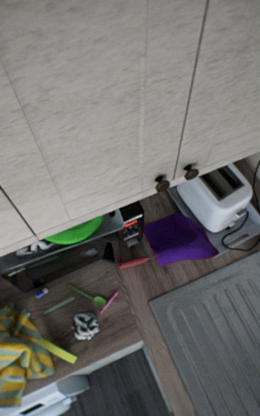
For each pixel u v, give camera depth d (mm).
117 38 448
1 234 744
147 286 1215
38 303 1194
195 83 584
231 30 514
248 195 1142
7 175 585
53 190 683
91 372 1937
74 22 404
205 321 1172
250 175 1303
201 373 1108
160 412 1856
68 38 419
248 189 1151
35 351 1126
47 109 502
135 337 1147
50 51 424
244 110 734
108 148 647
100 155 655
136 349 1787
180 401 1071
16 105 467
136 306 1188
